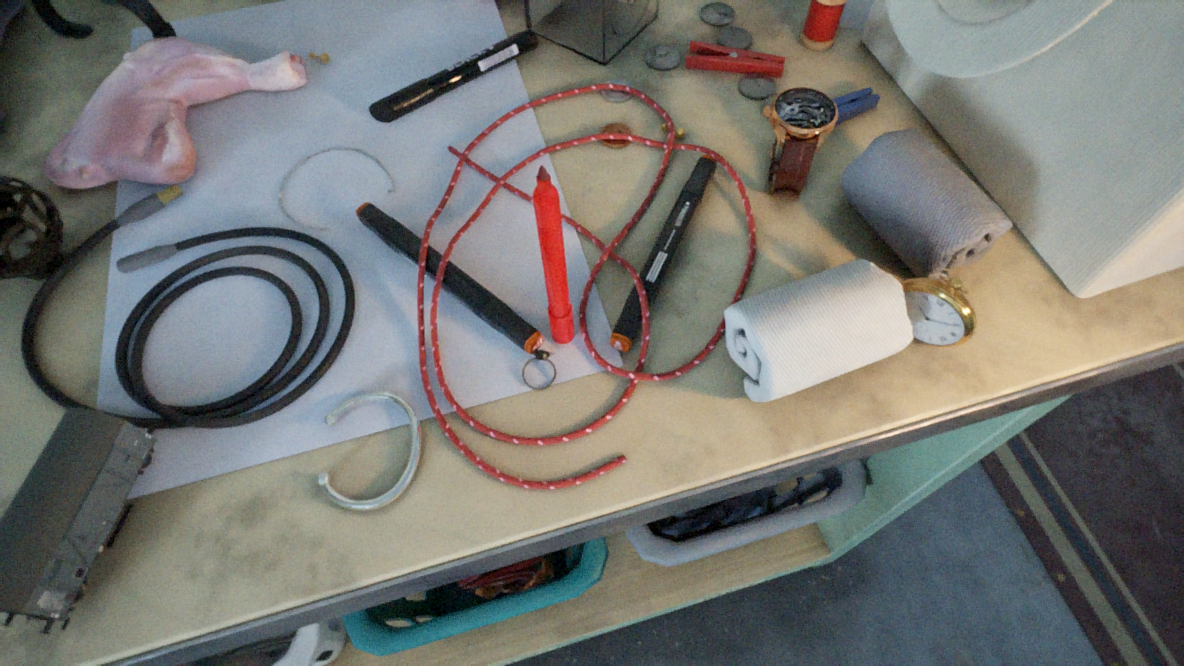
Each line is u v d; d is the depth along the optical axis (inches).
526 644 40.51
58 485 12.16
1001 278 16.28
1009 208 17.04
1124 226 14.15
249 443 14.46
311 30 21.60
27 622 11.53
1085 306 15.84
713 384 14.99
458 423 14.64
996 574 46.31
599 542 33.09
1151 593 45.35
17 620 12.76
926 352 15.30
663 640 44.61
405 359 15.43
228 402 14.73
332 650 40.41
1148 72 13.16
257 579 13.06
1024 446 50.75
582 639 42.86
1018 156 16.46
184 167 17.84
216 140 19.15
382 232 16.64
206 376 15.30
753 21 21.45
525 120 19.32
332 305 16.22
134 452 13.42
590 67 20.48
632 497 13.74
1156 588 45.50
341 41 21.29
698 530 42.67
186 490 13.99
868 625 44.83
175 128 18.13
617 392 14.94
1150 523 47.69
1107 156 14.27
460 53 20.88
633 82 20.10
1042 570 46.38
